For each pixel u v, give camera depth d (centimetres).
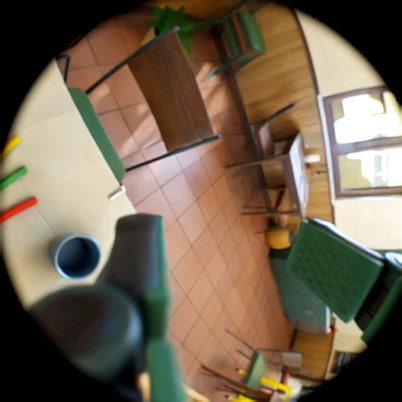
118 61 114.3
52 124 29.1
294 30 167.1
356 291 5.2
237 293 226.5
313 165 239.4
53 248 25.8
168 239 144.6
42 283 26.9
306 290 306.1
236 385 140.1
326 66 173.1
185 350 151.6
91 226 34.4
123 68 117.4
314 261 6.8
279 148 250.7
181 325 150.2
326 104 201.0
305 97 201.1
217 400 184.3
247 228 255.6
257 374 163.1
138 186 125.9
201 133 59.3
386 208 216.6
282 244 286.7
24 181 25.8
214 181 198.0
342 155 222.0
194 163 173.2
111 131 111.6
